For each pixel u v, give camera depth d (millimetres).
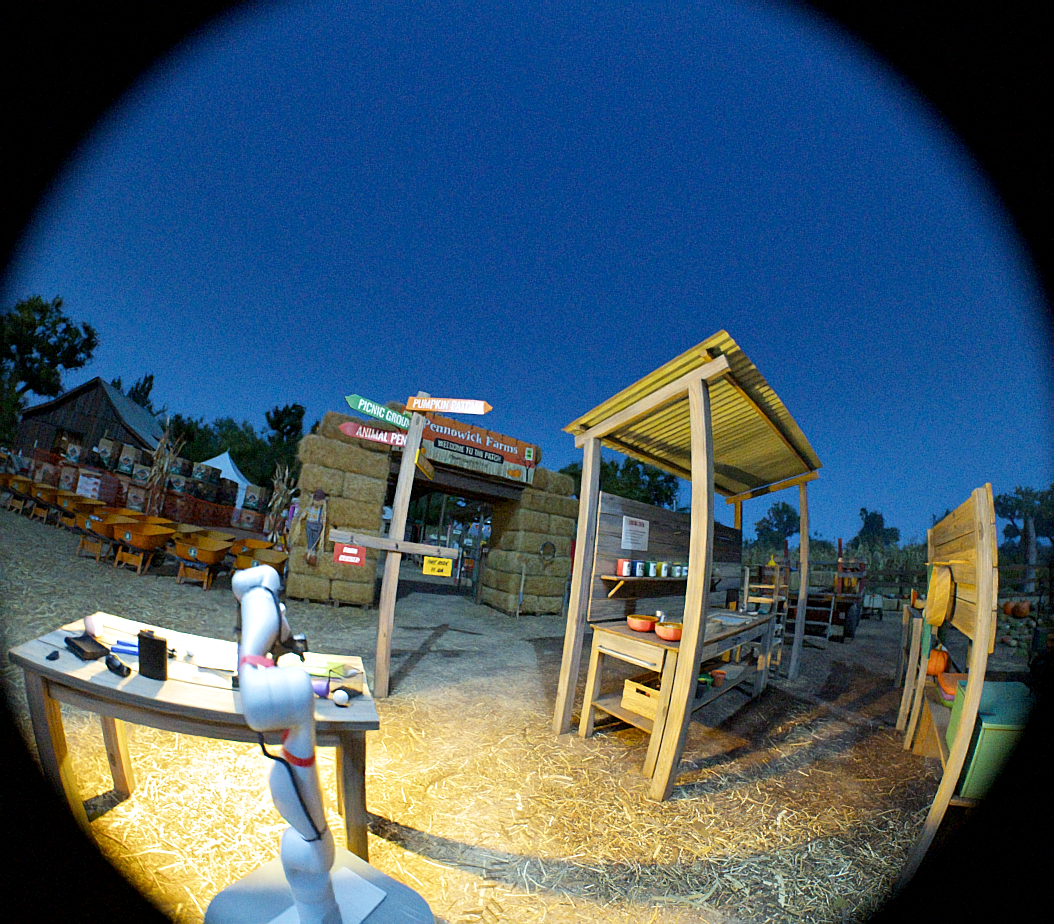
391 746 1464
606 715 2183
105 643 465
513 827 981
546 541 6382
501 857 800
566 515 6778
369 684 2196
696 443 1570
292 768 326
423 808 1025
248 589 506
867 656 2801
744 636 2056
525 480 6223
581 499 2266
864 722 1400
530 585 6073
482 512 9873
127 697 364
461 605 6319
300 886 273
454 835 892
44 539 1809
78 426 6896
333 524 4436
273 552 4333
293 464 27560
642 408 1972
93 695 322
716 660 2728
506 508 6790
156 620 1806
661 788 1164
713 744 1632
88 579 1729
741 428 2337
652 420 2307
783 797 961
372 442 4812
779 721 1777
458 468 5768
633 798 1185
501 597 6109
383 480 4911
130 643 524
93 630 438
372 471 4754
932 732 788
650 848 829
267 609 474
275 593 526
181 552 2921
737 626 1966
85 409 7103
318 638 2879
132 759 552
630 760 1546
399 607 5181
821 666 2810
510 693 2511
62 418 6332
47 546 1721
